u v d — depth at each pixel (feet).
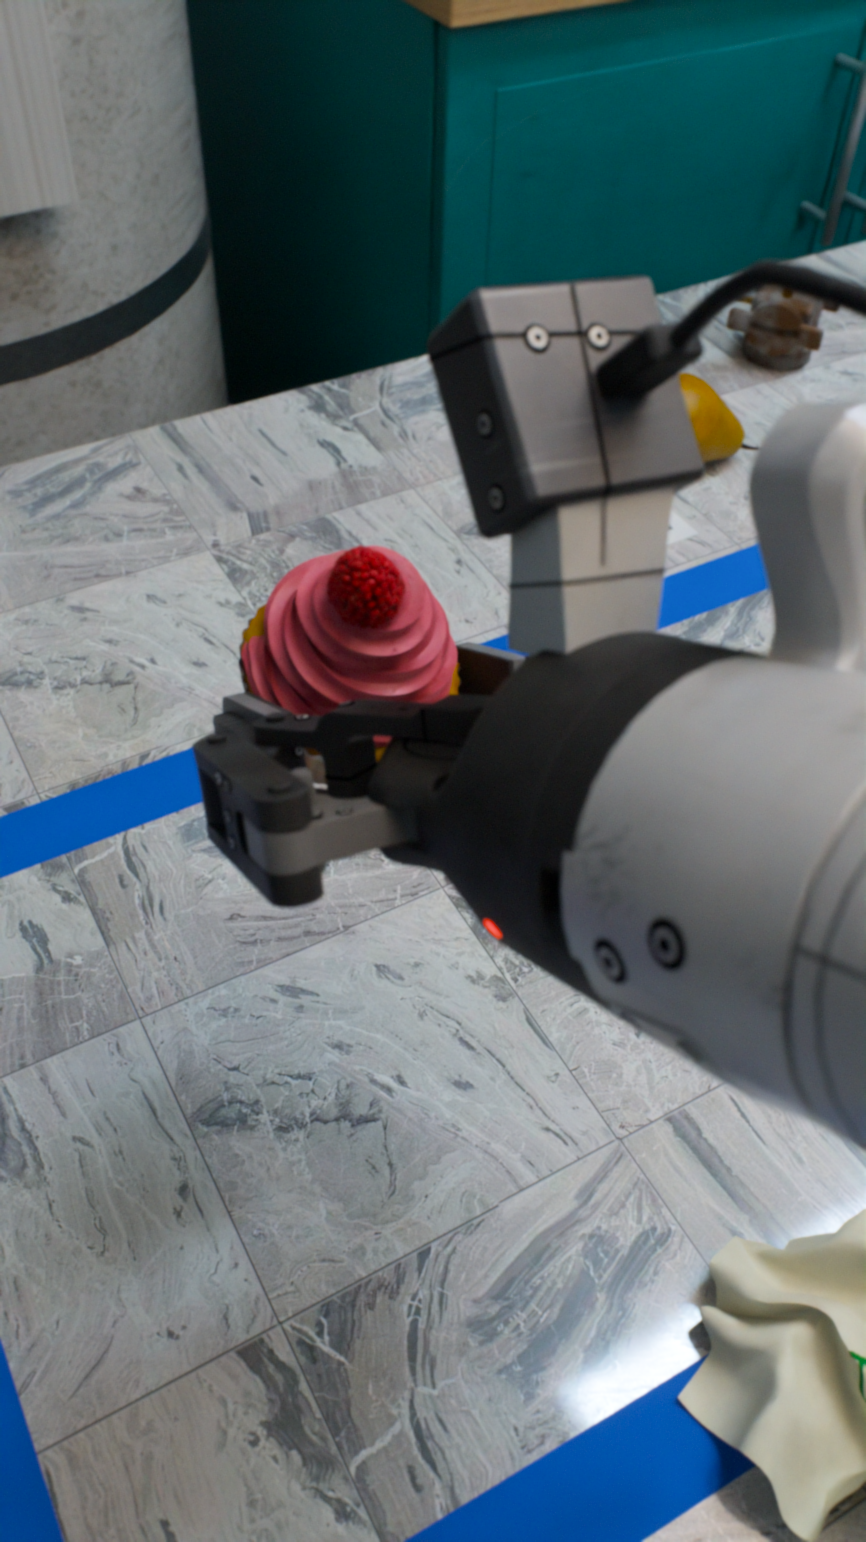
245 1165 1.584
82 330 3.127
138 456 2.642
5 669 2.190
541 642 0.828
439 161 3.157
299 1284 1.484
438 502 2.556
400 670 1.125
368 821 0.869
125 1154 1.589
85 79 2.795
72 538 2.446
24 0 2.489
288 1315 1.460
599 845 0.683
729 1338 1.396
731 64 3.371
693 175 3.557
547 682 0.787
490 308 0.745
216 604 2.322
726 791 0.622
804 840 0.579
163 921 1.835
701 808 0.628
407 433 2.726
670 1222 1.547
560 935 0.738
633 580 0.811
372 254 3.652
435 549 2.450
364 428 2.735
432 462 2.653
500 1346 1.442
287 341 4.477
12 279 2.931
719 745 0.644
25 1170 1.571
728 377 2.920
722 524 2.529
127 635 2.258
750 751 0.628
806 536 0.683
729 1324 1.408
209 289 3.633
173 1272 1.490
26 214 2.858
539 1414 1.394
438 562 2.423
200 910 1.850
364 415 2.771
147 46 2.940
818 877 0.572
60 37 2.697
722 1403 1.391
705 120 3.450
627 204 3.507
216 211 4.633
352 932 1.830
